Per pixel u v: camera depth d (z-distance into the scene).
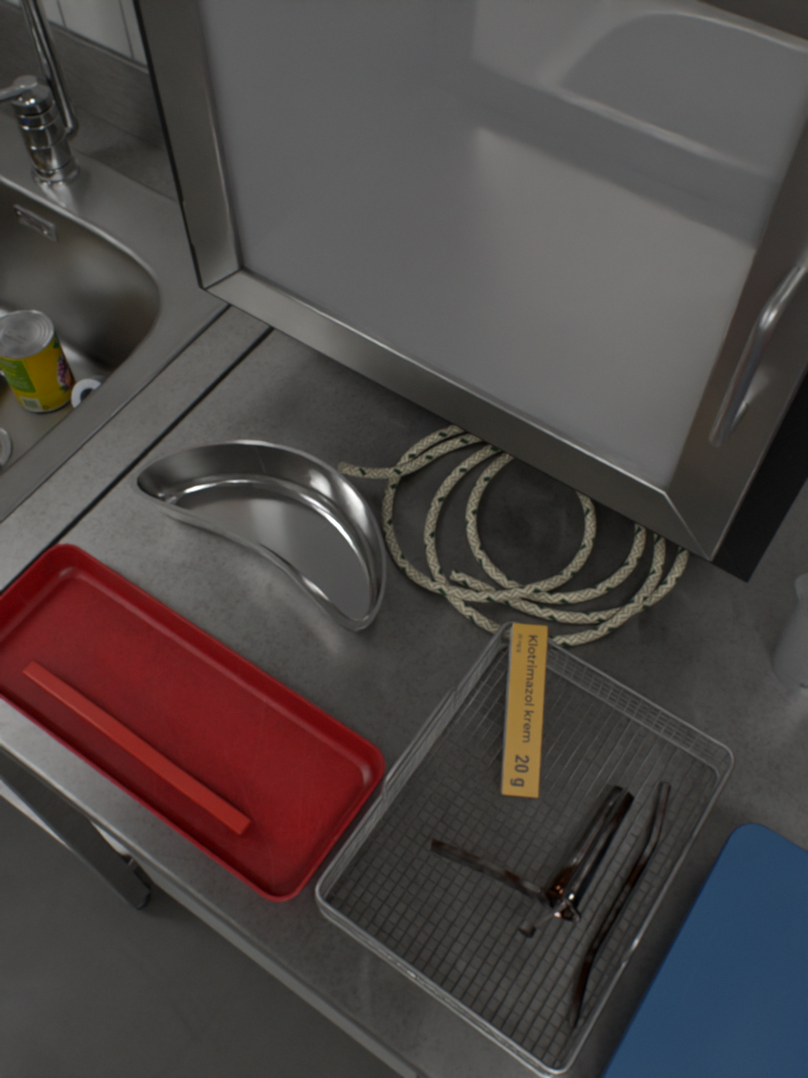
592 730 0.815
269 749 0.806
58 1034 1.518
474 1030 0.702
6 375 1.256
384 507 0.916
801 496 0.931
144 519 0.921
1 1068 1.495
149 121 1.161
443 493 0.924
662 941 0.732
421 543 0.906
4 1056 1.503
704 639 0.856
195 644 0.849
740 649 0.851
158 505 0.877
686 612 0.869
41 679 0.808
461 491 0.935
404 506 0.927
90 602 0.875
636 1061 0.637
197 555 0.901
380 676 0.840
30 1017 1.530
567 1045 0.697
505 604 0.874
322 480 0.909
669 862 0.761
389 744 0.809
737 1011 0.652
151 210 1.129
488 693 0.828
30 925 1.599
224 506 0.926
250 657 0.849
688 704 0.826
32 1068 1.495
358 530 0.901
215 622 0.866
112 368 1.318
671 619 0.866
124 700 0.828
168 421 0.978
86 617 0.868
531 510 0.924
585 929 0.736
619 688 0.833
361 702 0.828
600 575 0.889
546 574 0.889
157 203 1.135
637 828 0.774
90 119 1.215
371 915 0.742
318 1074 1.489
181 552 0.902
